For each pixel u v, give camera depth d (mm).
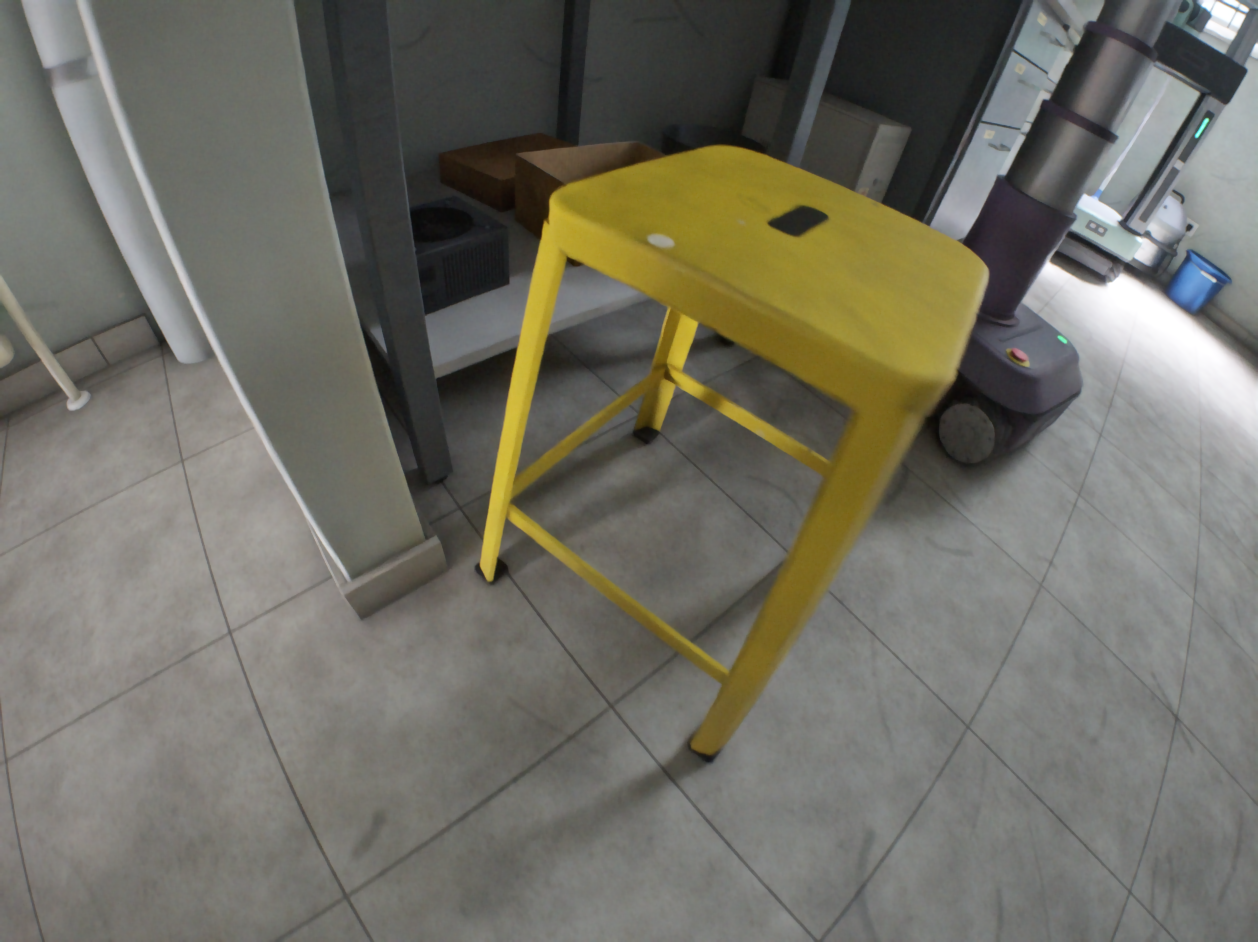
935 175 1157
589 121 1146
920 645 634
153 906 334
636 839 460
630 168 335
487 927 392
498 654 565
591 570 470
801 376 244
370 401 394
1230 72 1094
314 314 313
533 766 494
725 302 246
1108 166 2215
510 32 872
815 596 327
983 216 786
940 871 454
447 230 602
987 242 787
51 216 558
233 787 424
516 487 529
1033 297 1515
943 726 564
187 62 172
